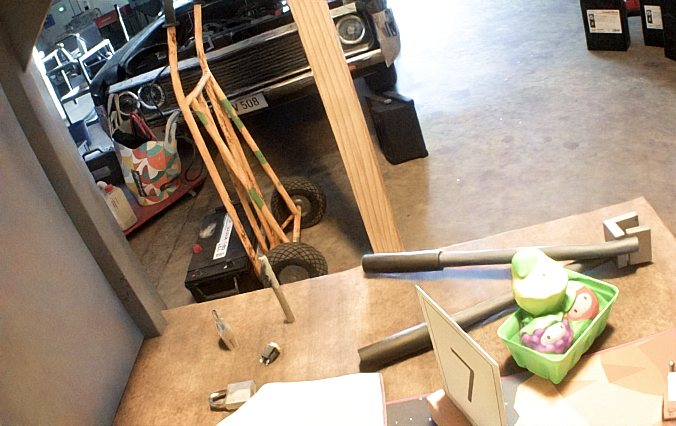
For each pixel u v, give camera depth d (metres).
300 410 0.555
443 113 3.306
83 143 5.047
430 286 0.675
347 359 0.615
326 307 0.703
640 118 2.581
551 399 0.481
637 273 0.574
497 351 0.557
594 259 0.589
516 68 3.592
